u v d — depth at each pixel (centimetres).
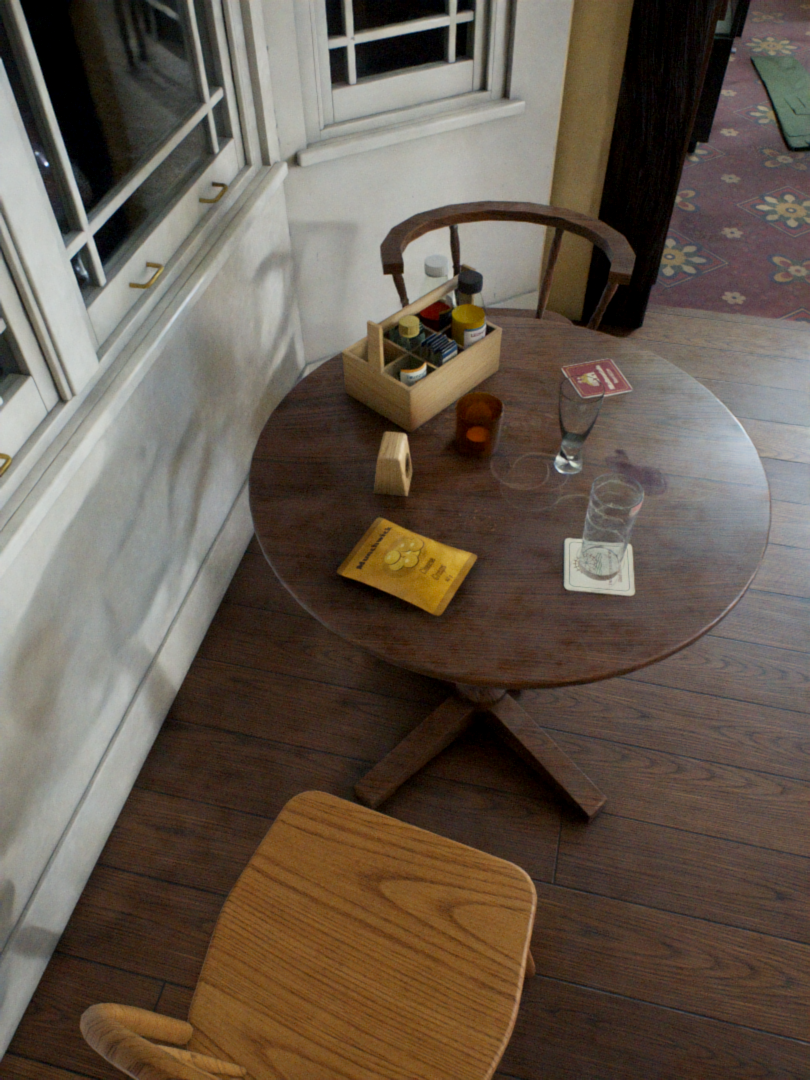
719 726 183.8
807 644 197.5
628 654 108.4
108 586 154.6
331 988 109.1
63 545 137.9
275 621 203.8
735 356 270.4
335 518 124.8
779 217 328.1
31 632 133.2
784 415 251.2
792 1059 142.5
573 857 165.4
